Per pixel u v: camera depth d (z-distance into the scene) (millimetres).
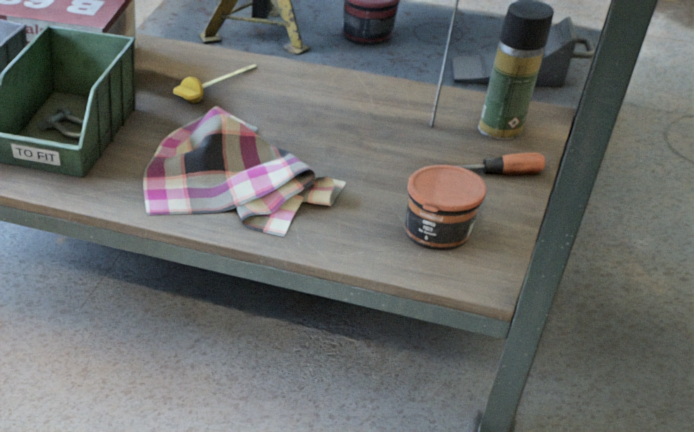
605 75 1142
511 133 1674
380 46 2134
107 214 1568
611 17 1100
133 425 1598
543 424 1579
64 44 1736
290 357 1694
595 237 1892
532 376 1650
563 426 1575
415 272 1456
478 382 1644
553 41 1977
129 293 1815
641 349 1687
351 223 1538
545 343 1702
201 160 1608
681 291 1783
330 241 1509
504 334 1423
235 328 1745
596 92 1158
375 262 1473
